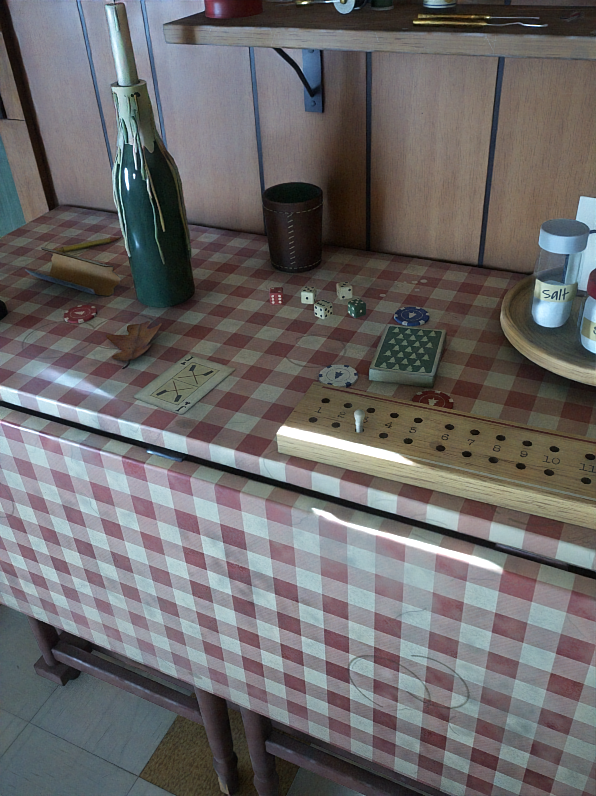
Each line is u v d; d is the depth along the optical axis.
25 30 1.020
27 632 1.398
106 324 0.842
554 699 0.609
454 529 0.583
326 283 0.898
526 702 0.627
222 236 1.030
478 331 0.789
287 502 0.625
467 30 0.646
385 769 0.999
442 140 0.855
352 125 0.892
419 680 0.677
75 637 1.191
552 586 0.540
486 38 0.634
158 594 0.799
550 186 0.831
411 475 0.593
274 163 0.967
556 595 0.541
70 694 1.287
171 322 0.839
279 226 0.887
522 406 0.678
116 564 0.803
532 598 0.554
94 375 0.757
